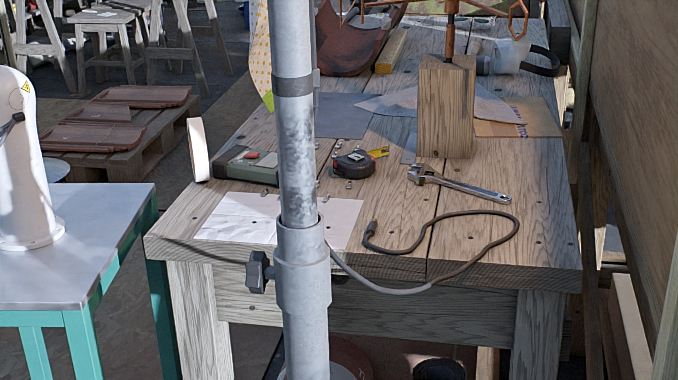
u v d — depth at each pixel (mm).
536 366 1223
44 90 4672
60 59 4543
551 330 1189
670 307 850
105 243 1389
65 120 3650
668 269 987
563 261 1118
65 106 4370
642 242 1161
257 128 1627
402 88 1840
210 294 1289
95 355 1282
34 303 1225
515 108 1688
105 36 4719
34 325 1246
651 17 1199
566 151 3012
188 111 3933
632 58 1345
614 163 1476
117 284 2677
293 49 725
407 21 2431
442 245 1168
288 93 742
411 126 1615
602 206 2068
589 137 1996
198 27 4787
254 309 1308
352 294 1258
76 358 1269
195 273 1271
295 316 847
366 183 1371
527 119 1626
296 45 724
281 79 738
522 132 1561
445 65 1413
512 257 1132
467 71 1384
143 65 4657
